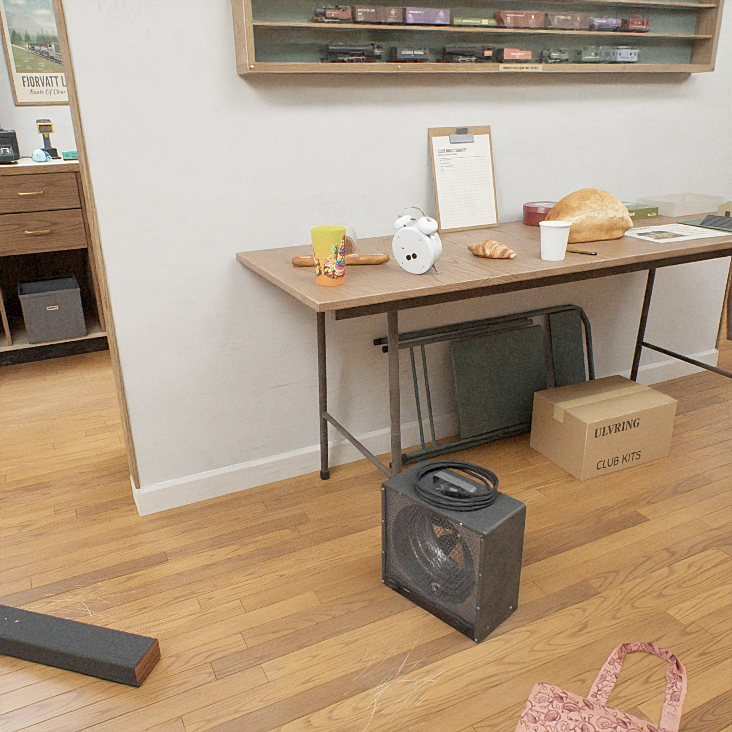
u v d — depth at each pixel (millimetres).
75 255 3721
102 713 1383
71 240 3165
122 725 1355
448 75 2047
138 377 1921
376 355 2253
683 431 2492
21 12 4646
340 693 1418
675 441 2422
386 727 1338
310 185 1965
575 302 2575
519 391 2431
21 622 1546
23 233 3068
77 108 1637
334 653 1521
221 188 1856
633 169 2491
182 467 2070
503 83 2139
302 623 1611
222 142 1819
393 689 1424
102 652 1455
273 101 1844
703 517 1982
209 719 1364
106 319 1873
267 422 2151
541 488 2148
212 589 1731
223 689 1434
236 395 2074
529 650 1517
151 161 1756
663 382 2923
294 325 2085
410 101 2020
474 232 2128
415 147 2075
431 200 2158
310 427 2228
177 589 1734
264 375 2094
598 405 2223
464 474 2238
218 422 2076
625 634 1557
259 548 1887
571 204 1908
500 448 2400
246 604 1676
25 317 3186
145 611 1660
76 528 1995
